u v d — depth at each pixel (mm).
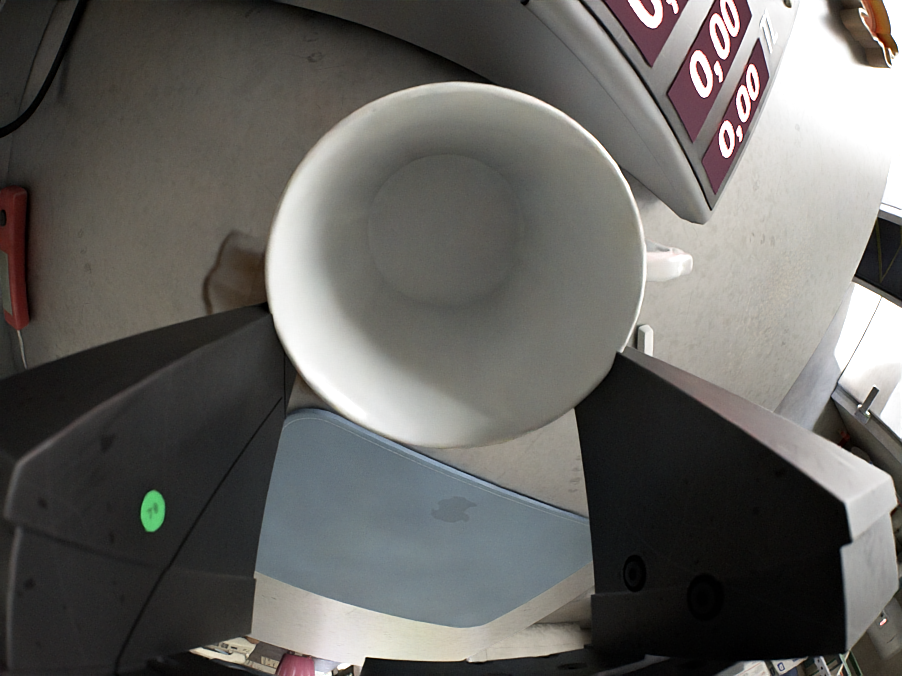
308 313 86
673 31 60
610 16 52
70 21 58
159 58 98
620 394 78
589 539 264
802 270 169
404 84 124
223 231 145
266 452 74
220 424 52
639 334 180
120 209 131
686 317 180
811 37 88
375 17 86
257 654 741
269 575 275
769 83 89
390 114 61
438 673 52
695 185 105
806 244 160
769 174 141
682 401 57
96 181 120
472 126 78
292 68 115
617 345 82
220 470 52
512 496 228
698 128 86
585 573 305
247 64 110
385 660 59
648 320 180
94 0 60
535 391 98
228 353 54
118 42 84
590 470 87
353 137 63
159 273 150
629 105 75
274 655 725
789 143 130
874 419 1080
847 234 155
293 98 122
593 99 82
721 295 175
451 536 245
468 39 82
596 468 84
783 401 1400
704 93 78
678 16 56
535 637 2167
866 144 118
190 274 153
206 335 51
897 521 1139
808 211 149
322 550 251
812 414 1501
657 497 58
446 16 71
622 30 56
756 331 188
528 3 50
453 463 216
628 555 62
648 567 55
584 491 239
